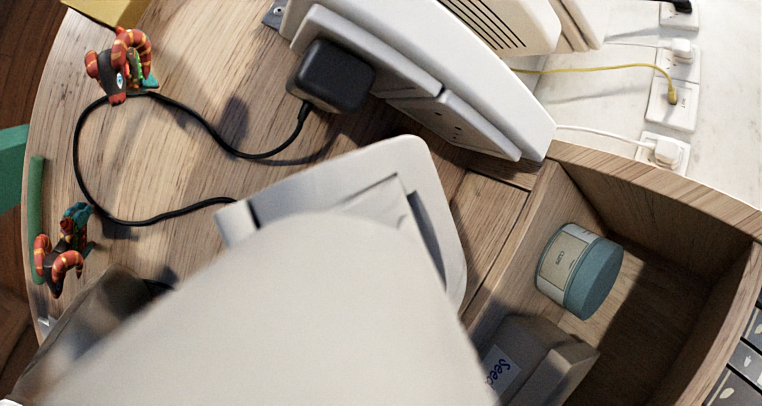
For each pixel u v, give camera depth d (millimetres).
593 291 194
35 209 119
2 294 424
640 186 139
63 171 136
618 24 337
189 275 217
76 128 131
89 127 140
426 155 131
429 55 130
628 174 148
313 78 134
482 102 153
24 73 344
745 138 139
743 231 67
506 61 445
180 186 192
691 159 221
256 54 183
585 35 267
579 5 231
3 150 132
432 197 123
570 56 432
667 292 212
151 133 168
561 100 437
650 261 243
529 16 209
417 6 118
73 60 111
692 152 220
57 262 100
